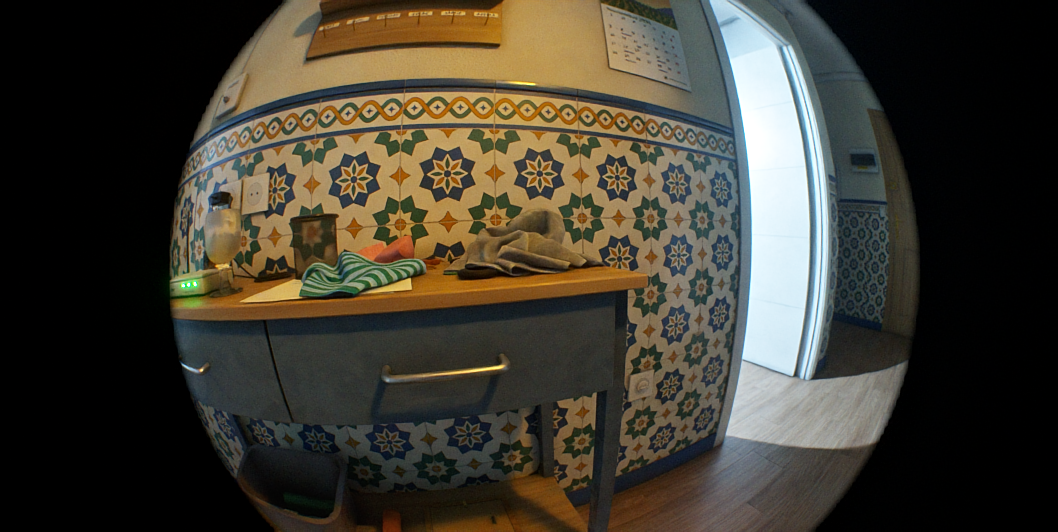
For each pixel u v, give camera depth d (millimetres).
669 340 898
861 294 1942
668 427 951
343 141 558
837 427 861
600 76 739
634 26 754
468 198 668
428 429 685
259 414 255
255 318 246
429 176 634
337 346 295
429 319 328
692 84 848
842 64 1318
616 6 728
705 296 932
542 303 369
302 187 537
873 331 1715
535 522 587
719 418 1049
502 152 681
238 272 489
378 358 312
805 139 1304
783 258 1559
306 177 538
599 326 398
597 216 774
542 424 733
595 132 750
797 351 1458
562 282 364
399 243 473
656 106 799
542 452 747
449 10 573
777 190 1543
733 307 992
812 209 1359
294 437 559
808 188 1347
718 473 902
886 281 1598
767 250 1667
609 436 451
